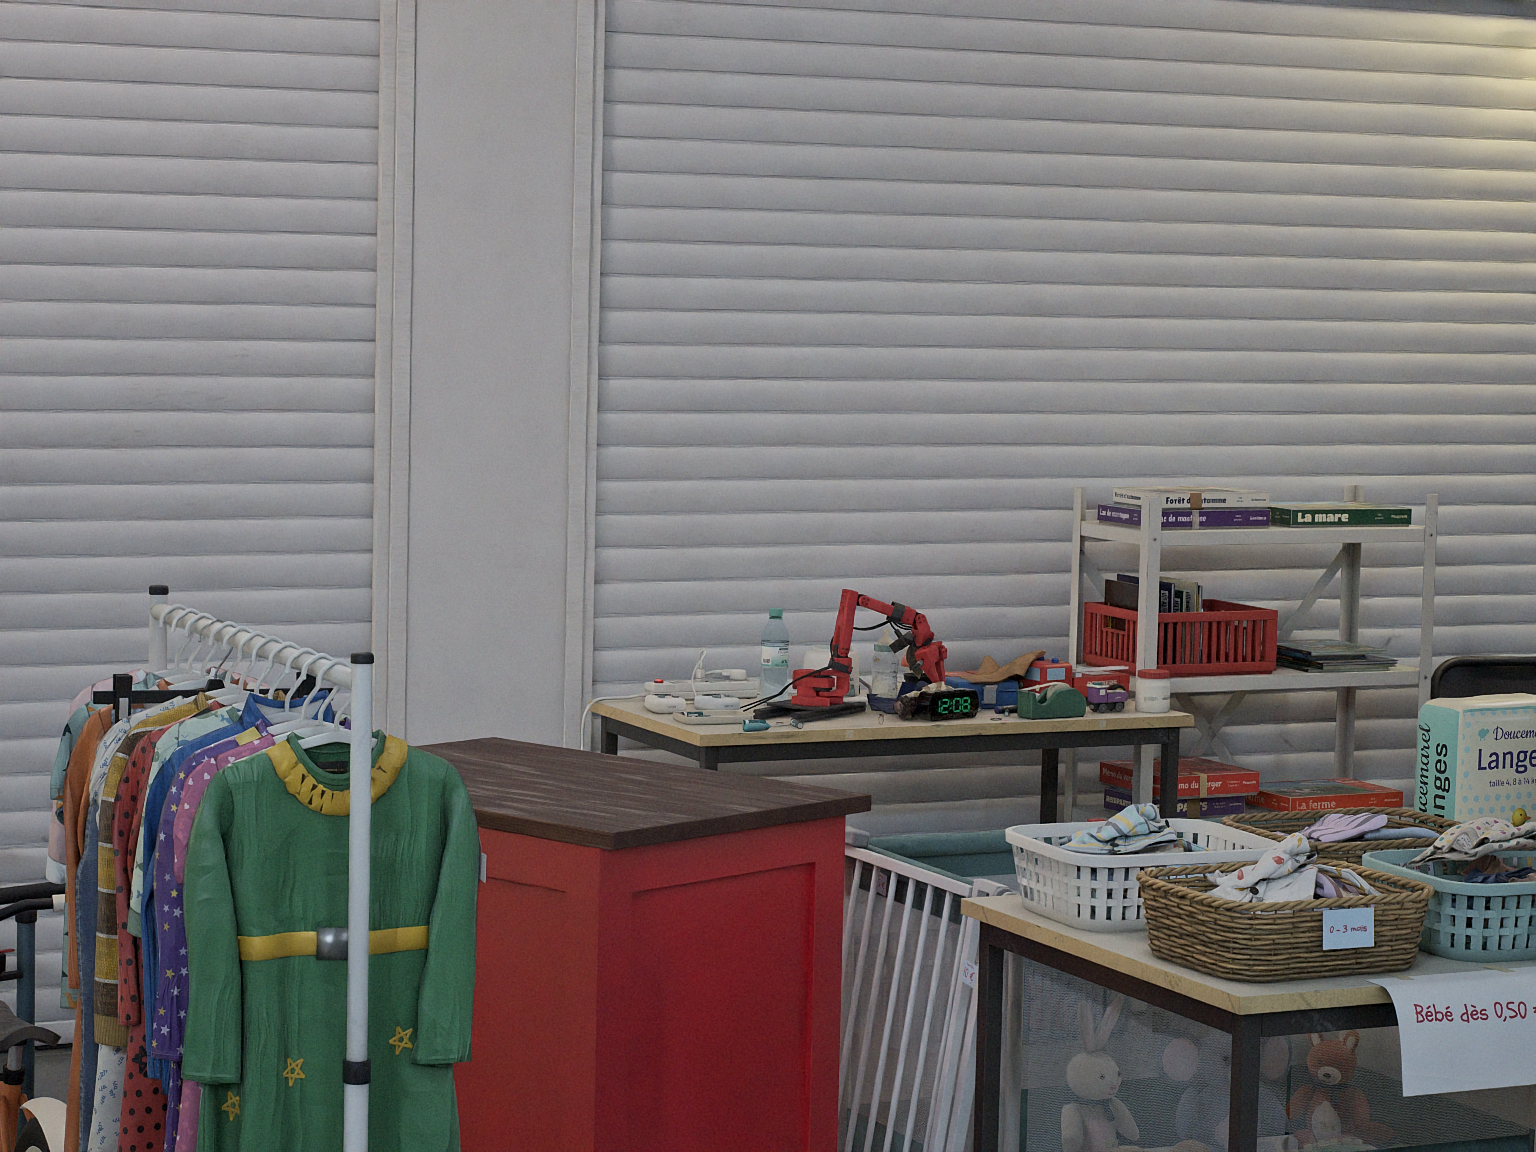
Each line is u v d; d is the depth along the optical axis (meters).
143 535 7.832
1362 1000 5.116
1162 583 8.488
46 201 7.676
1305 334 9.057
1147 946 5.379
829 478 8.542
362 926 4.494
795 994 5.804
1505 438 9.353
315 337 7.965
